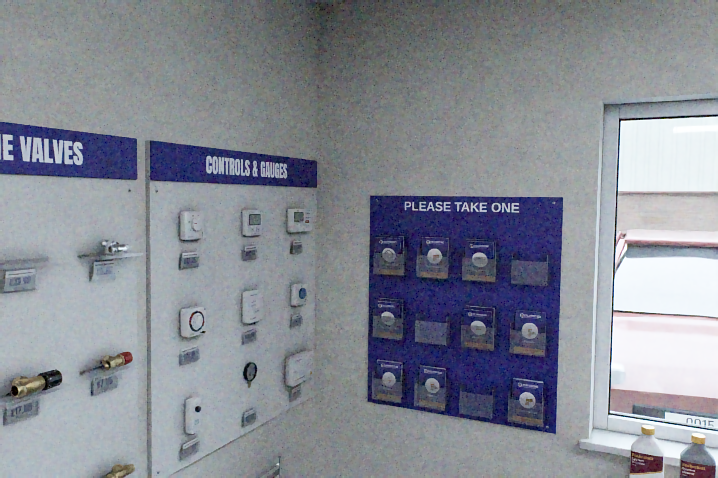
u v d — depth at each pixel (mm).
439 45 2338
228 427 2090
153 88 1751
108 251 1538
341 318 2579
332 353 2607
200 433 1962
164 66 1786
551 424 2220
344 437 2602
